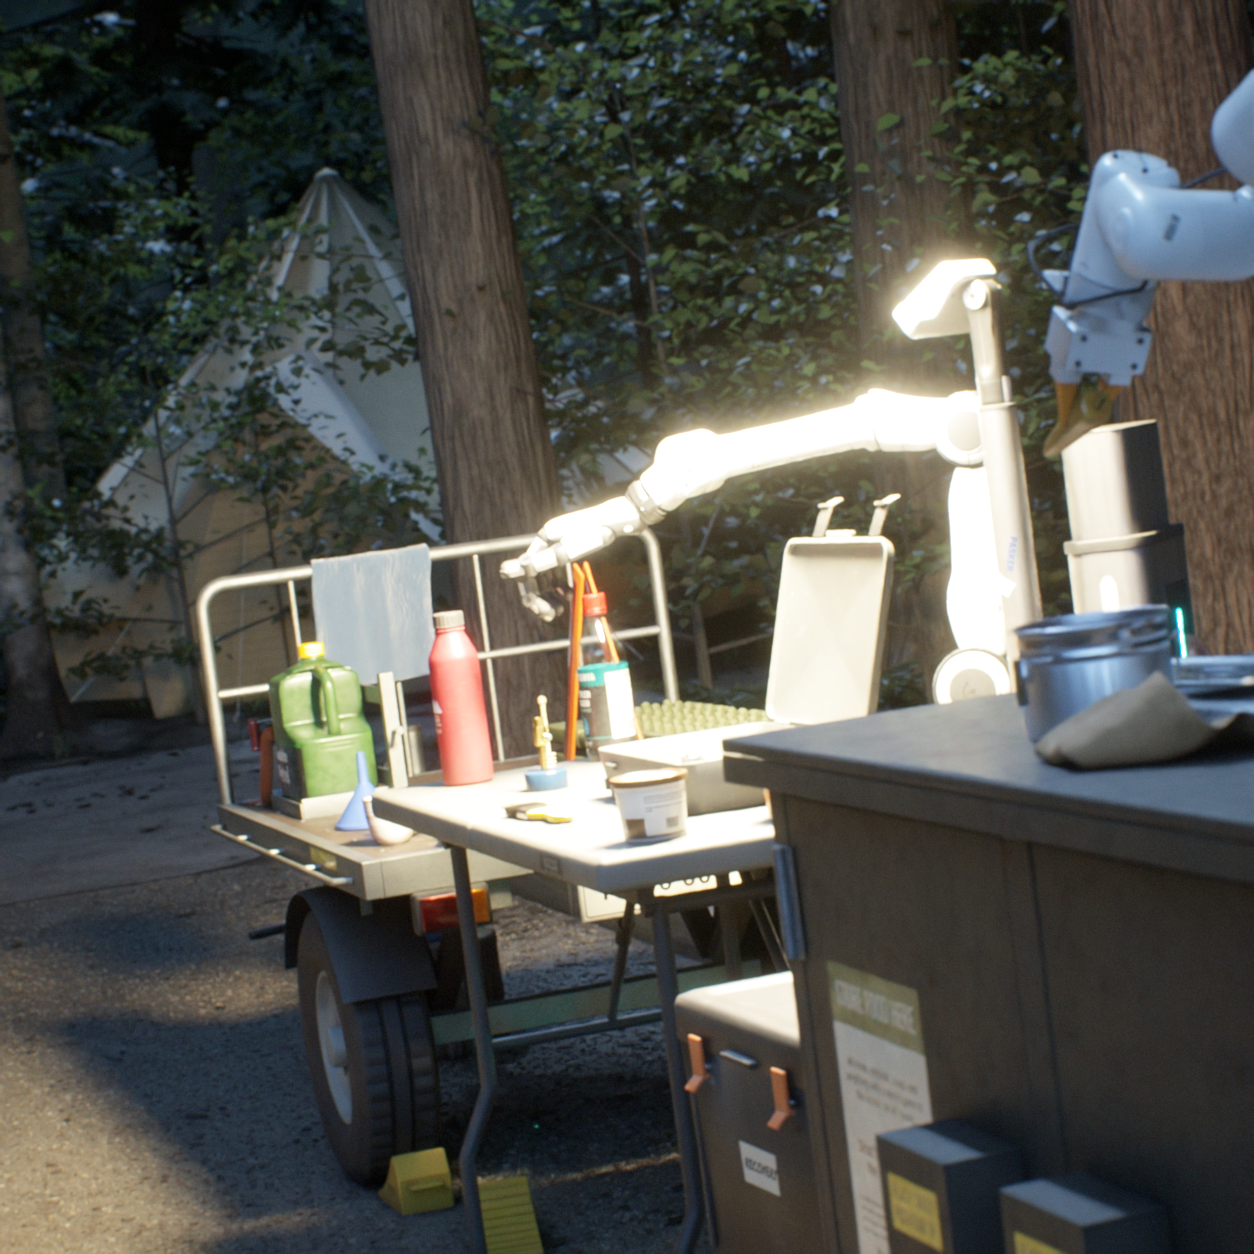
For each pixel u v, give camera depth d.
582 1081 6.435
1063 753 2.377
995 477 4.390
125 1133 6.481
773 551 11.315
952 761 2.552
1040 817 2.319
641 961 7.771
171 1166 6.108
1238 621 8.613
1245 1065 2.143
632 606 11.015
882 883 2.739
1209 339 8.590
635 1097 6.213
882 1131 2.820
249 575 6.407
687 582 11.125
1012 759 2.512
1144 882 2.254
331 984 5.623
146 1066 7.217
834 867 2.845
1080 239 2.846
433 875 5.212
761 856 3.876
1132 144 8.611
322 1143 6.152
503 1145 5.934
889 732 2.835
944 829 2.592
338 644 6.453
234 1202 5.735
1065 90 10.620
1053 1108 2.456
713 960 5.917
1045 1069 2.461
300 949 5.853
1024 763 2.475
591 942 8.193
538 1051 6.814
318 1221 5.509
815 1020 2.948
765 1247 3.577
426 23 11.577
